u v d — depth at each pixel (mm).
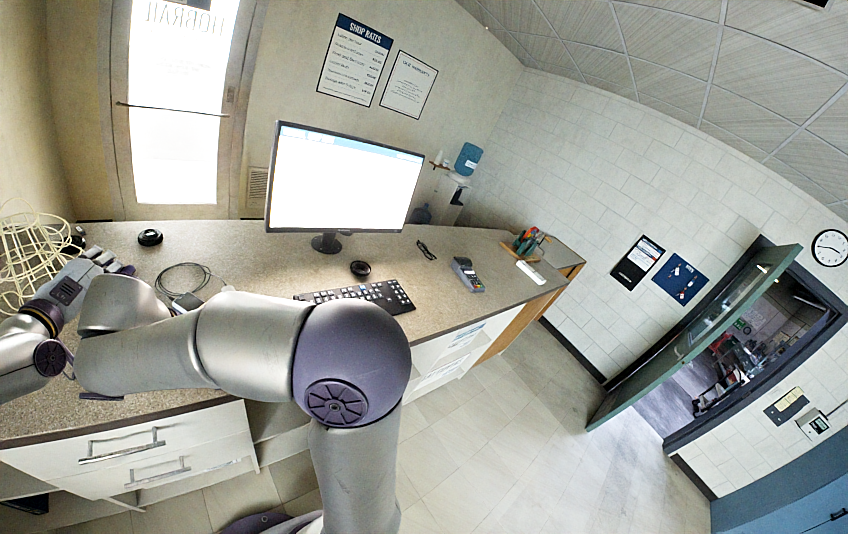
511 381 2062
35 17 498
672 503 1449
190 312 161
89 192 1271
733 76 864
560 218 2754
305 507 916
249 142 1842
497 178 3313
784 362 1254
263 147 1935
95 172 1237
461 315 947
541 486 1367
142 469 429
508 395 1924
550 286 1535
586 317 2606
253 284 674
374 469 184
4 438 163
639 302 2194
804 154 848
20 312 184
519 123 2983
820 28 314
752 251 1435
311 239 953
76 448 274
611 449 1784
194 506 724
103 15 769
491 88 2794
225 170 1862
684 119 1666
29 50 543
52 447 238
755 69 710
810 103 581
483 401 1794
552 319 2905
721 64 860
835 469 675
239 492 849
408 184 902
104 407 295
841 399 849
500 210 3329
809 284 1104
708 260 1717
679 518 1337
